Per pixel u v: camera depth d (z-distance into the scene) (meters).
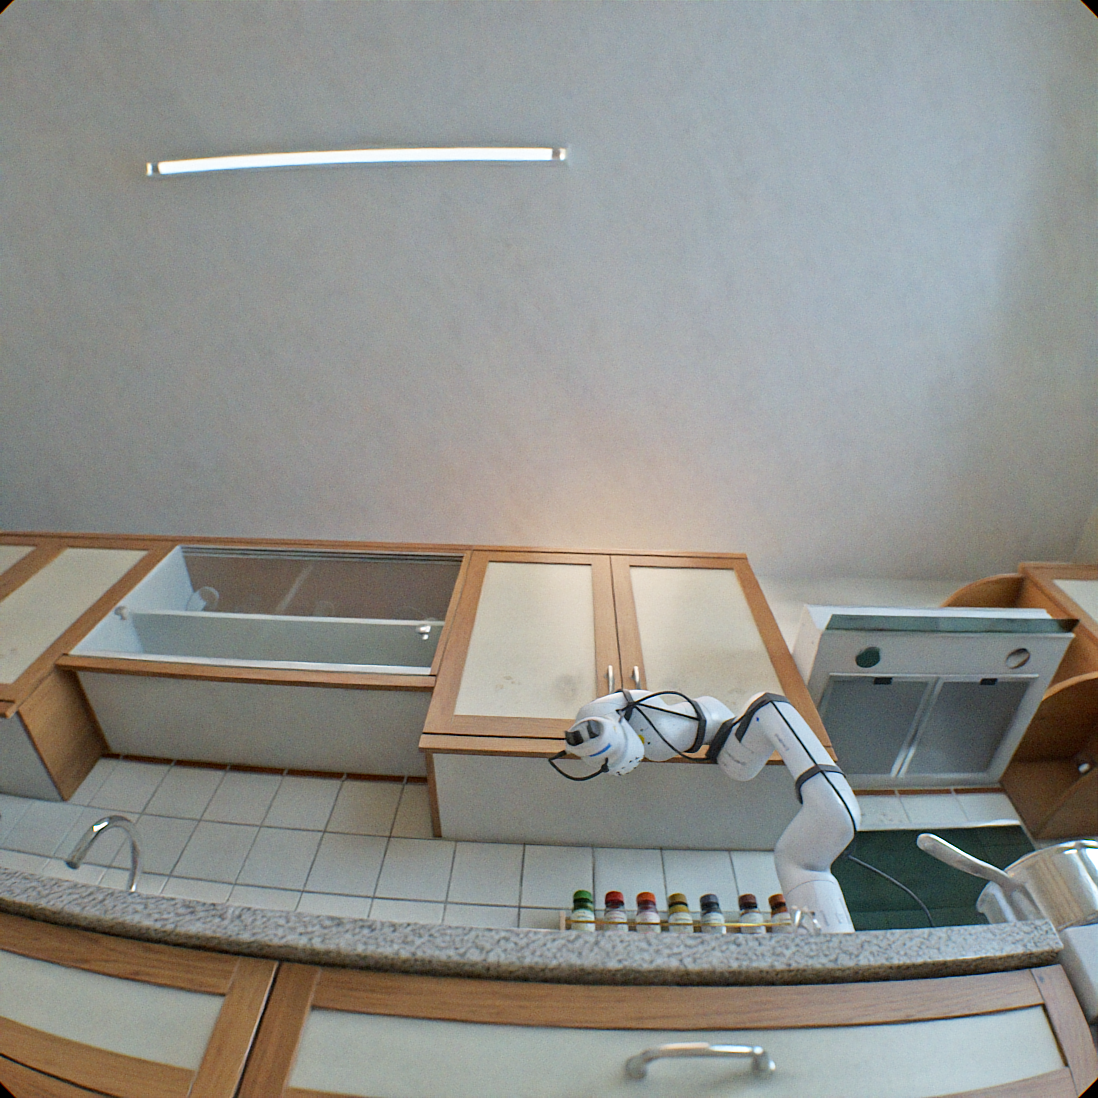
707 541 2.347
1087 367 1.973
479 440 2.193
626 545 2.368
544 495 2.283
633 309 1.970
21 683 1.328
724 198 1.807
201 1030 0.541
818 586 2.348
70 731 1.452
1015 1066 0.502
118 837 1.368
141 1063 0.502
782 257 1.877
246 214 1.867
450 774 1.309
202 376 2.116
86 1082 0.476
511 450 2.206
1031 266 1.837
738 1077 0.522
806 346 2.000
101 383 2.135
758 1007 0.572
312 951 0.600
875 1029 0.552
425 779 1.556
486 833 1.396
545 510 2.311
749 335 1.992
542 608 1.640
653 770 1.282
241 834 1.401
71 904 0.612
